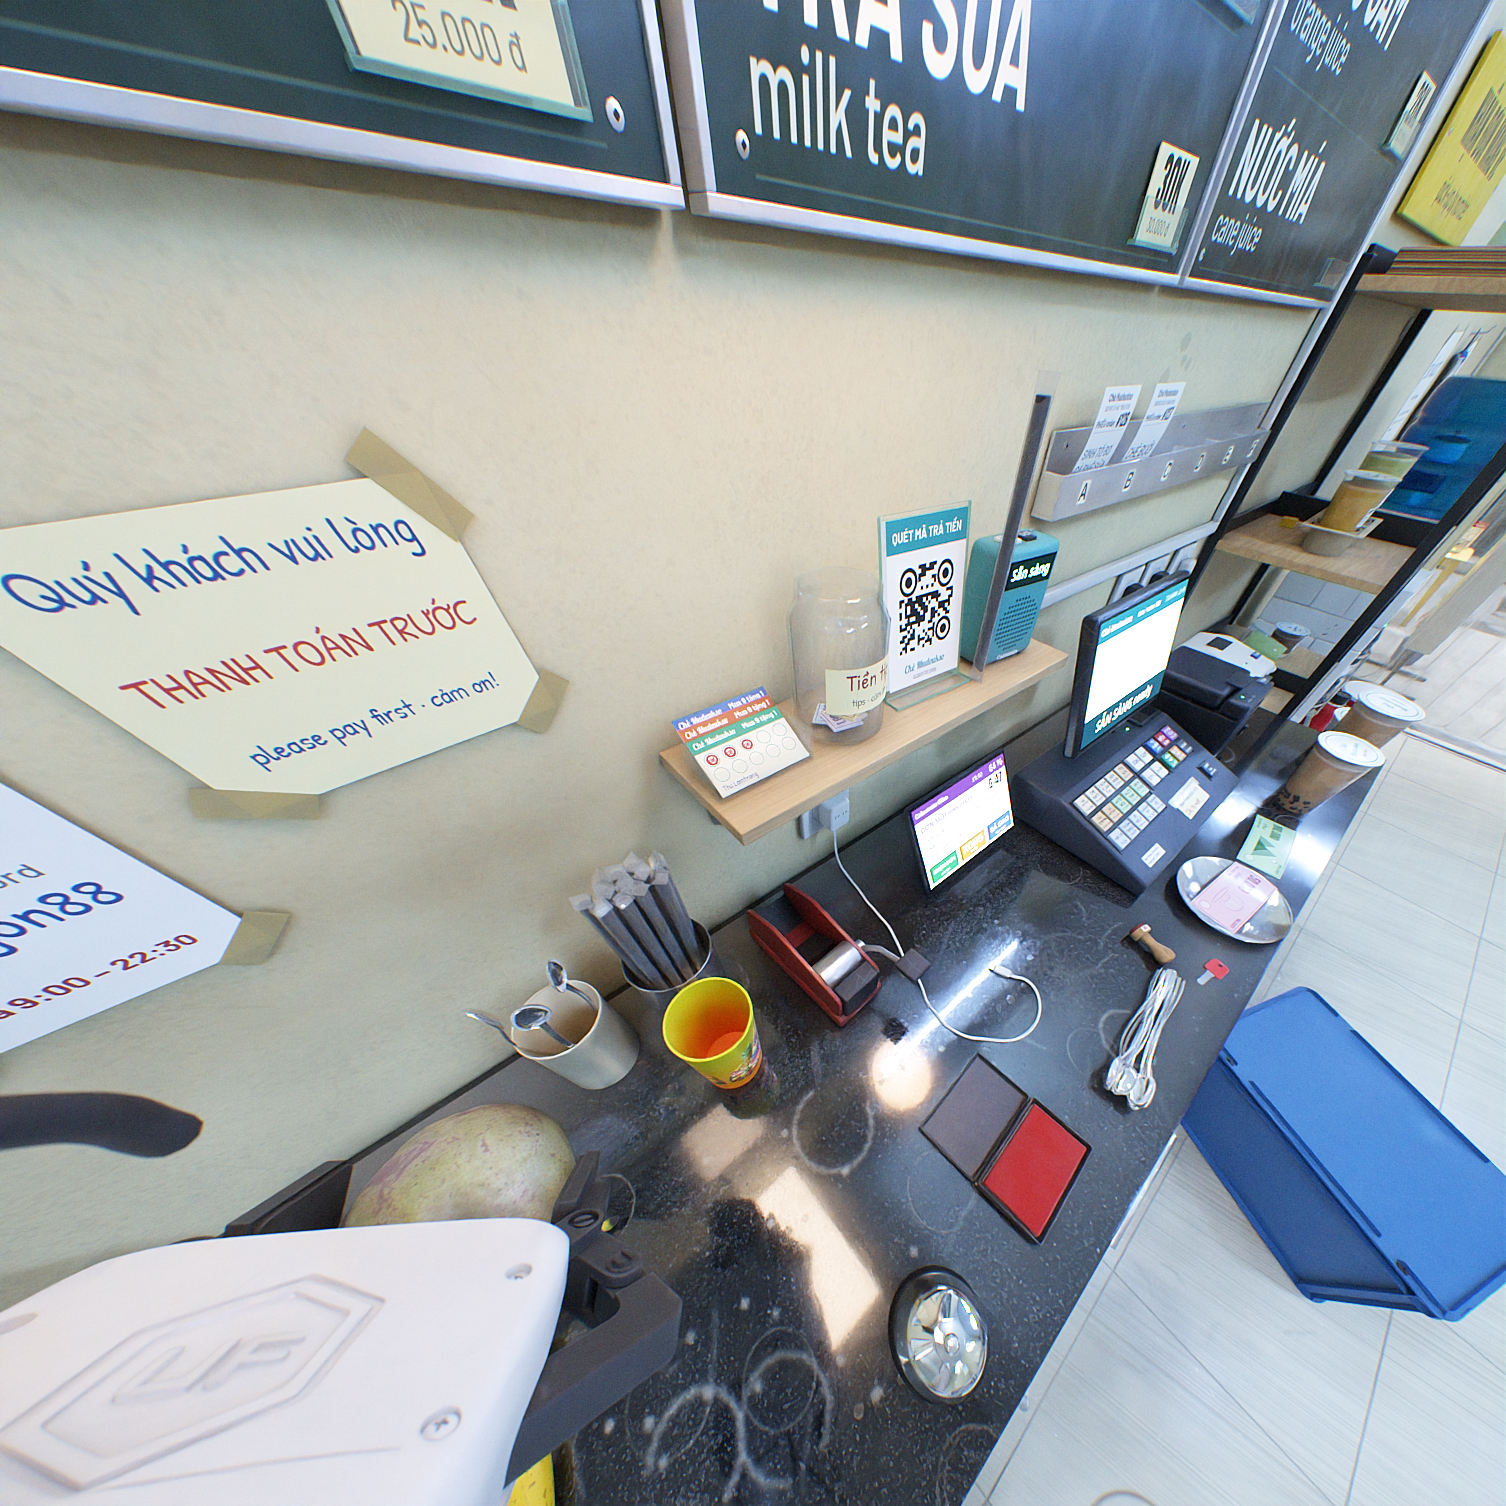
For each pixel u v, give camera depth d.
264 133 0.153
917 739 0.445
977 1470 0.344
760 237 0.263
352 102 0.161
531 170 0.190
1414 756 2.555
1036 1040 0.549
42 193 0.147
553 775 0.364
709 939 0.484
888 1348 0.382
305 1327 0.092
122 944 0.256
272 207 0.171
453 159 0.178
